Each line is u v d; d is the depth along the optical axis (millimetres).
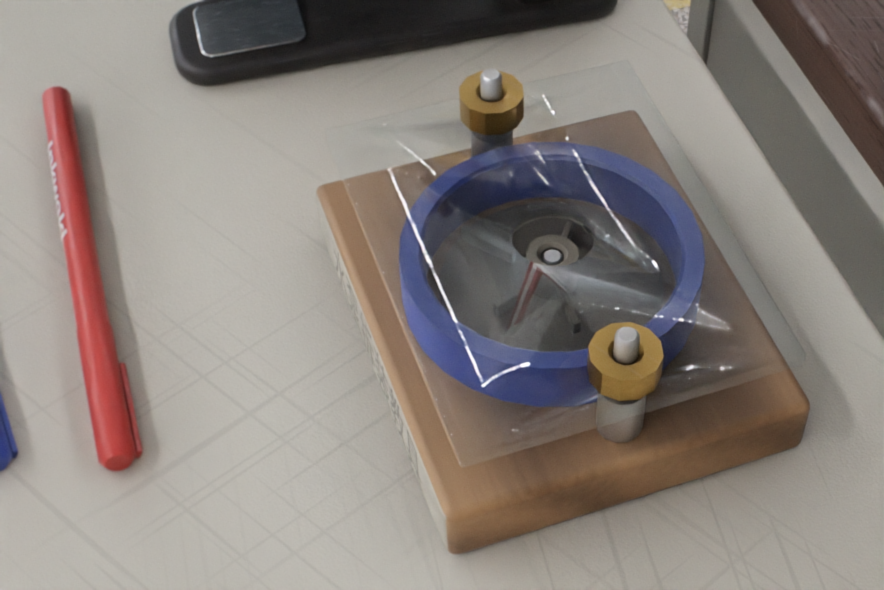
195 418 395
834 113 535
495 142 416
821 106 556
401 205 421
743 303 409
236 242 434
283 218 441
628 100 484
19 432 387
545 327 395
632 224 424
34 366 400
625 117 450
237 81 473
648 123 478
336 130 465
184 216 438
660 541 385
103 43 481
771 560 384
